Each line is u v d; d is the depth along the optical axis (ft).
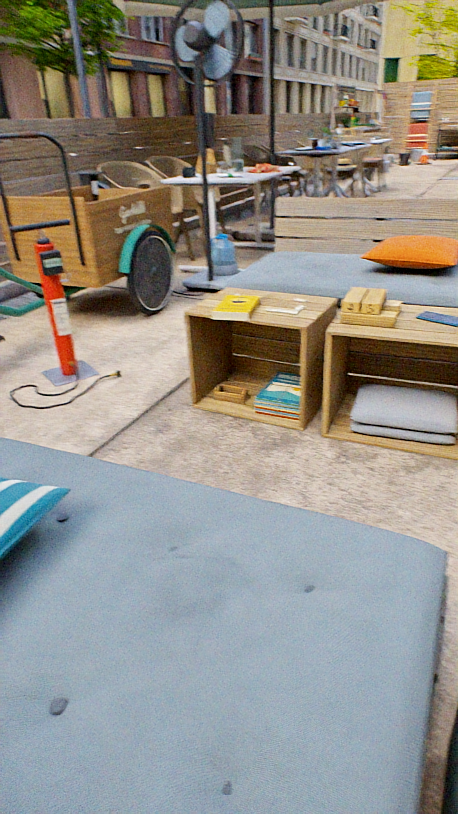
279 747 2.080
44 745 2.133
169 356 9.017
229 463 6.094
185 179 12.972
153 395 7.732
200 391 7.366
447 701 3.515
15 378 8.501
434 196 24.787
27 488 3.129
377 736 2.108
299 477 5.793
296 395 6.939
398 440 6.287
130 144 15.790
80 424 7.068
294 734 2.117
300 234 10.236
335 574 2.865
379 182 27.061
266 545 3.077
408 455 6.070
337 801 1.911
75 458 3.985
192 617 2.662
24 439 6.788
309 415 6.752
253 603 2.717
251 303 6.553
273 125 16.364
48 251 7.528
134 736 2.143
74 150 13.753
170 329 10.215
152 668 2.435
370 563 2.889
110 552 3.126
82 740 2.155
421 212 9.231
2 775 2.038
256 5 18.558
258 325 7.604
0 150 11.721
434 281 7.844
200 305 6.911
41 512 3.043
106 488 3.624
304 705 2.223
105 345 9.618
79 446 6.575
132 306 11.651
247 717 2.189
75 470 3.829
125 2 16.631
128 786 1.983
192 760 2.062
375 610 2.627
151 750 2.086
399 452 6.132
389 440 6.296
